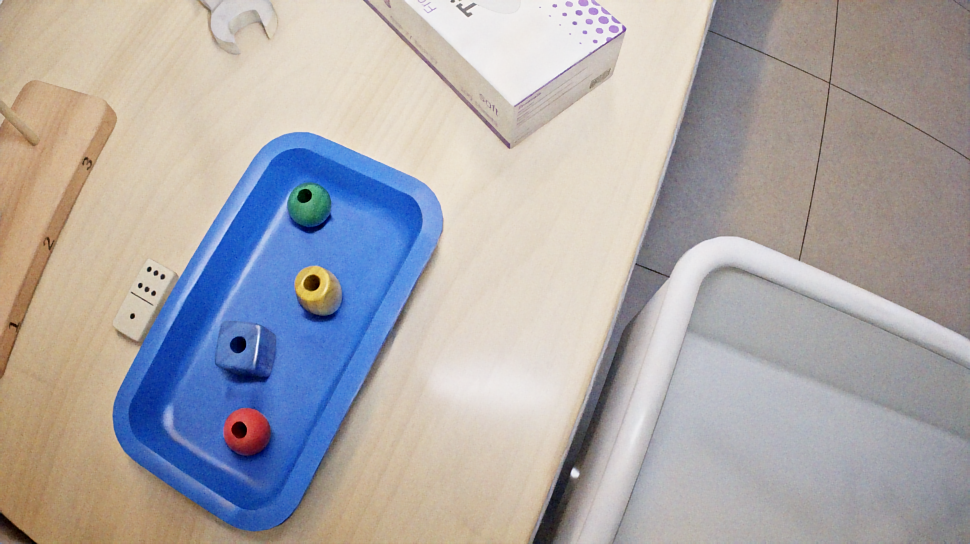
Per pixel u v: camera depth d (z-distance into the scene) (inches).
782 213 49.09
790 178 50.09
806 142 51.22
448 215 15.32
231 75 16.51
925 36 56.17
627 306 46.53
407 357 14.26
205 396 13.75
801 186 49.89
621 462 11.82
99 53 16.83
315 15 17.14
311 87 16.38
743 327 16.47
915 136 51.99
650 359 12.52
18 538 13.55
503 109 14.50
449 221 15.27
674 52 16.94
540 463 13.60
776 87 52.87
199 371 13.93
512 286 14.81
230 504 12.05
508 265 14.96
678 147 50.66
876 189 50.06
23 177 14.76
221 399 13.75
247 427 12.61
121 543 12.70
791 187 49.83
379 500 13.29
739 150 50.74
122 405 12.58
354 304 14.49
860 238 48.59
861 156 51.02
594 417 17.41
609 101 16.38
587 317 14.61
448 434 13.76
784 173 50.21
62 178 14.75
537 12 14.77
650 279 47.19
